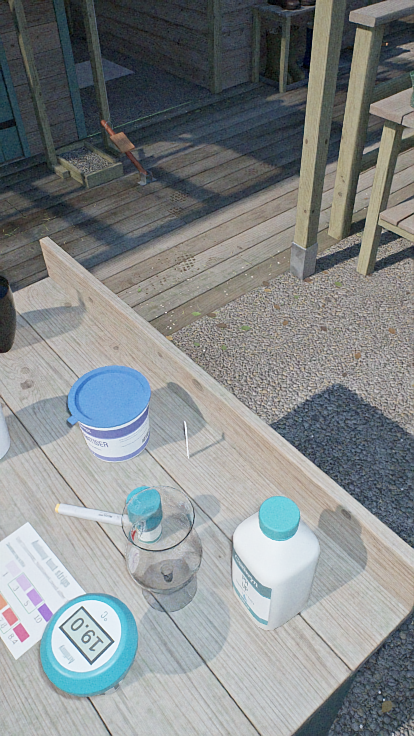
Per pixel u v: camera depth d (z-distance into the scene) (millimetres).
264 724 618
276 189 3170
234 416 820
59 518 802
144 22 4462
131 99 4163
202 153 3510
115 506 812
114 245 2829
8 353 1042
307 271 2574
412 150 3449
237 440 851
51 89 3420
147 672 658
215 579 733
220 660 665
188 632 688
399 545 661
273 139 3616
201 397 880
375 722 1363
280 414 2038
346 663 660
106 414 809
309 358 2232
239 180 3255
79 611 581
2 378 998
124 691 645
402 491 1802
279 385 2137
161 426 912
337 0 1832
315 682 645
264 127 3748
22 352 1043
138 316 964
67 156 3427
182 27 4156
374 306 2440
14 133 3426
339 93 4115
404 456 1895
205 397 869
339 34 1918
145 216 3013
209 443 885
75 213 3057
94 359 1024
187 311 2455
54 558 758
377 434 1962
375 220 2392
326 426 1994
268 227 2899
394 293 2497
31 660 671
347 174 2563
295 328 2357
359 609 701
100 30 4994
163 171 3361
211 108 3998
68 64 3391
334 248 2752
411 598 676
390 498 1786
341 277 2590
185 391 919
